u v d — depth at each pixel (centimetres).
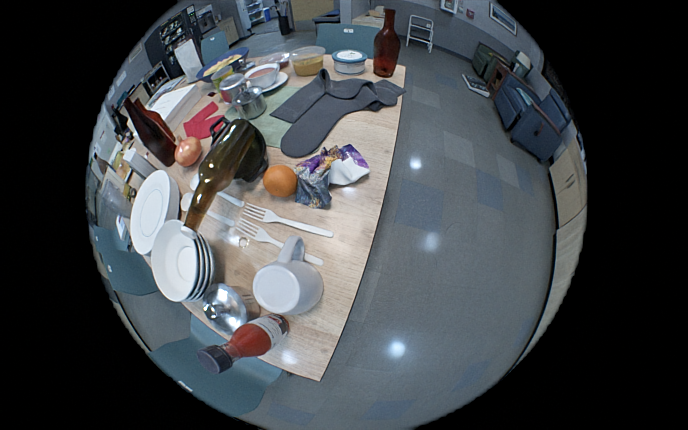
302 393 58.1
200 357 6.8
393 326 79.5
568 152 60.1
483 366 48.5
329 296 25.8
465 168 119.6
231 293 20.6
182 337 67.1
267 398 52.1
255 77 41.2
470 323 72.5
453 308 79.7
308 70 48.5
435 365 62.4
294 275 18.1
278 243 28.8
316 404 52.7
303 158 36.5
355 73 49.0
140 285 35.1
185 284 21.1
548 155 100.8
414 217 106.0
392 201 111.0
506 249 90.3
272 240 29.0
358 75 49.8
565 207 68.7
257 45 255.9
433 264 93.2
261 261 28.3
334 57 45.7
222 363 7.4
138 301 69.9
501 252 90.1
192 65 51.1
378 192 32.9
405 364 66.6
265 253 28.8
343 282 26.7
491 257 89.9
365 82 39.7
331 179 31.4
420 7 162.1
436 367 61.4
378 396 55.1
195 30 145.7
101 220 106.6
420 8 164.2
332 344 22.1
